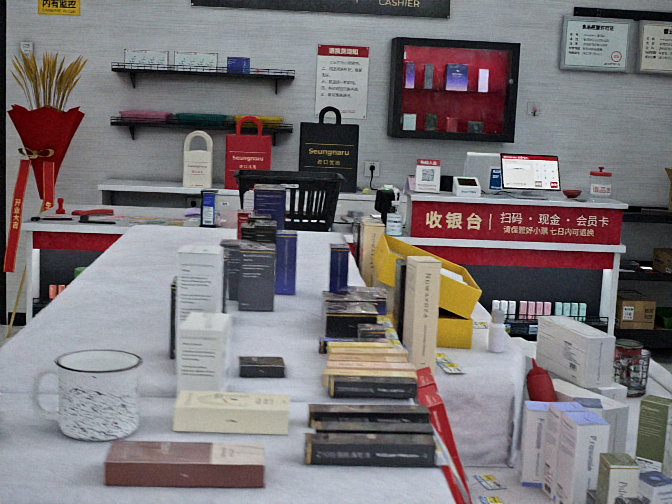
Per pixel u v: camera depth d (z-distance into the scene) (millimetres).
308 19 5978
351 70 6030
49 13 5894
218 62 5989
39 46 5921
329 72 6025
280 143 6079
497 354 2167
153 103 6005
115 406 1081
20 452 1041
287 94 6038
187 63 5852
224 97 6021
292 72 6020
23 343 1469
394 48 5871
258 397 1170
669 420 1908
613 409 2061
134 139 6031
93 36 5929
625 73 6122
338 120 5815
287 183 4129
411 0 5978
